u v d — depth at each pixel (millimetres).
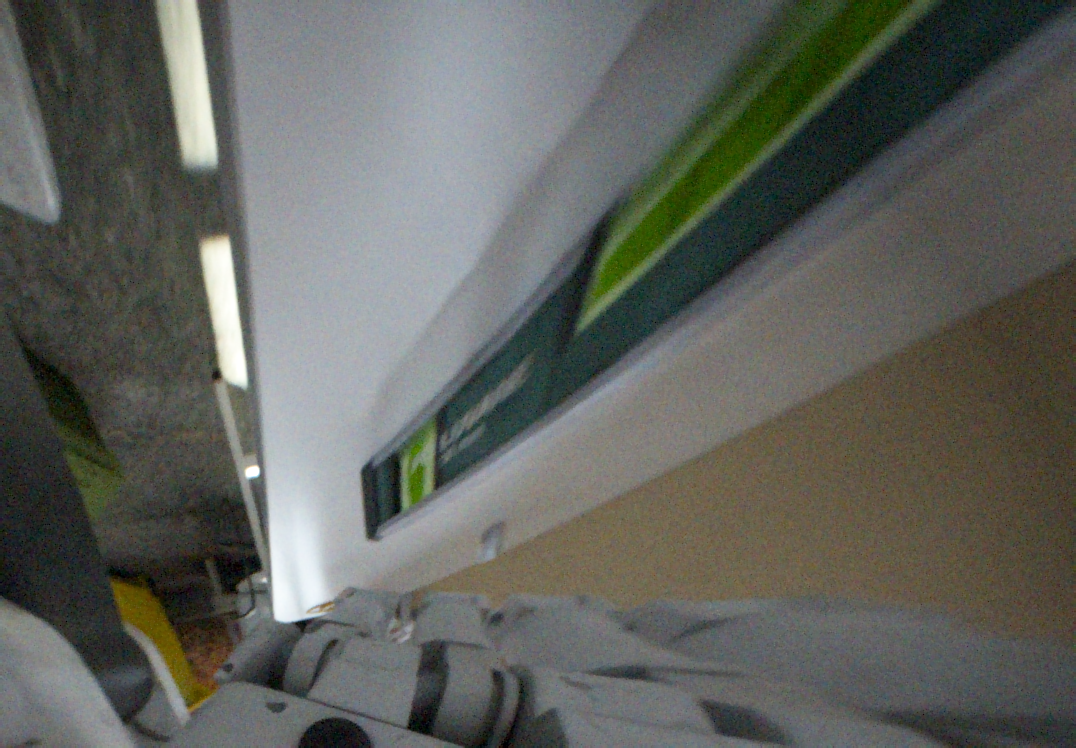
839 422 376
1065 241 279
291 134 72
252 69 66
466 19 71
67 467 247
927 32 87
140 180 600
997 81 85
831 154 91
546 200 96
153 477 1151
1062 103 161
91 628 244
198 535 1671
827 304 212
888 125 89
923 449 353
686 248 100
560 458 255
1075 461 324
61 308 708
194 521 1511
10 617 178
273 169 74
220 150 84
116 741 219
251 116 69
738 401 298
